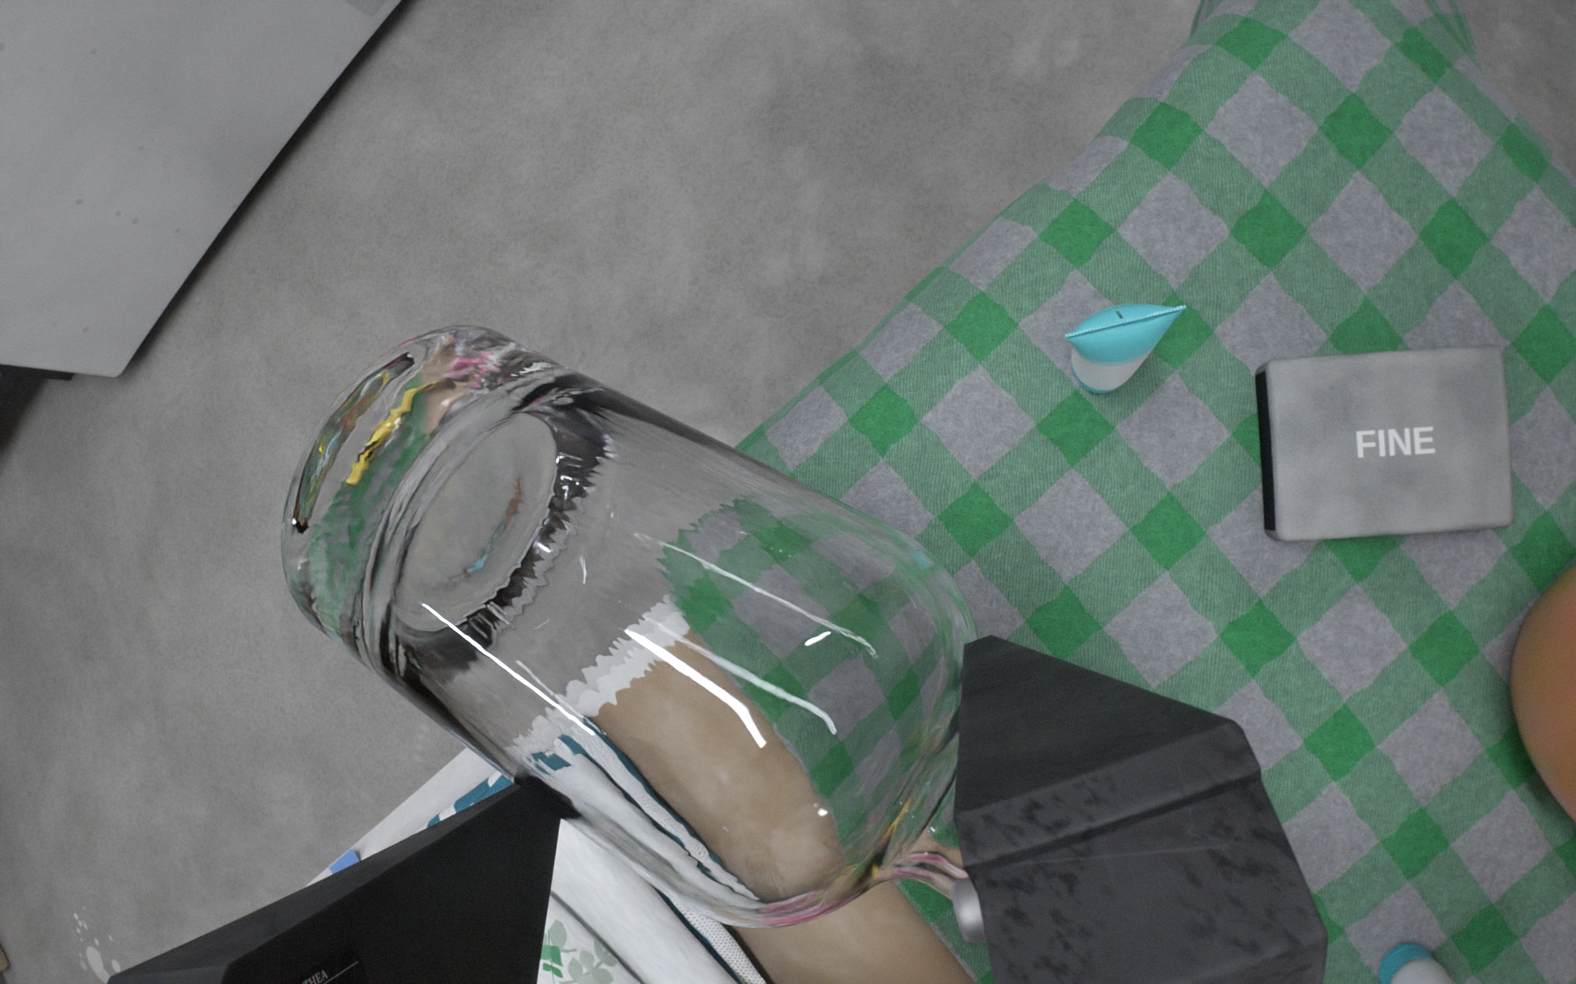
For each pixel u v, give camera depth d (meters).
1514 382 0.287
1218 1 0.388
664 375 1.243
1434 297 0.302
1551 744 0.227
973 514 0.384
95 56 1.135
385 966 0.130
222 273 1.599
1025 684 0.112
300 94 1.427
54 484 1.797
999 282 0.383
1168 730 0.073
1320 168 0.319
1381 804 0.304
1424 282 0.303
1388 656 0.307
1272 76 0.325
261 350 1.549
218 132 1.379
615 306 1.276
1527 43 0.784
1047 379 0.371
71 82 1.140
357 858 0.519
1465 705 0.292
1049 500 0.370
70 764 1.763
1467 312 0.296
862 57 1.139
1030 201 0.391
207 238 1.539
